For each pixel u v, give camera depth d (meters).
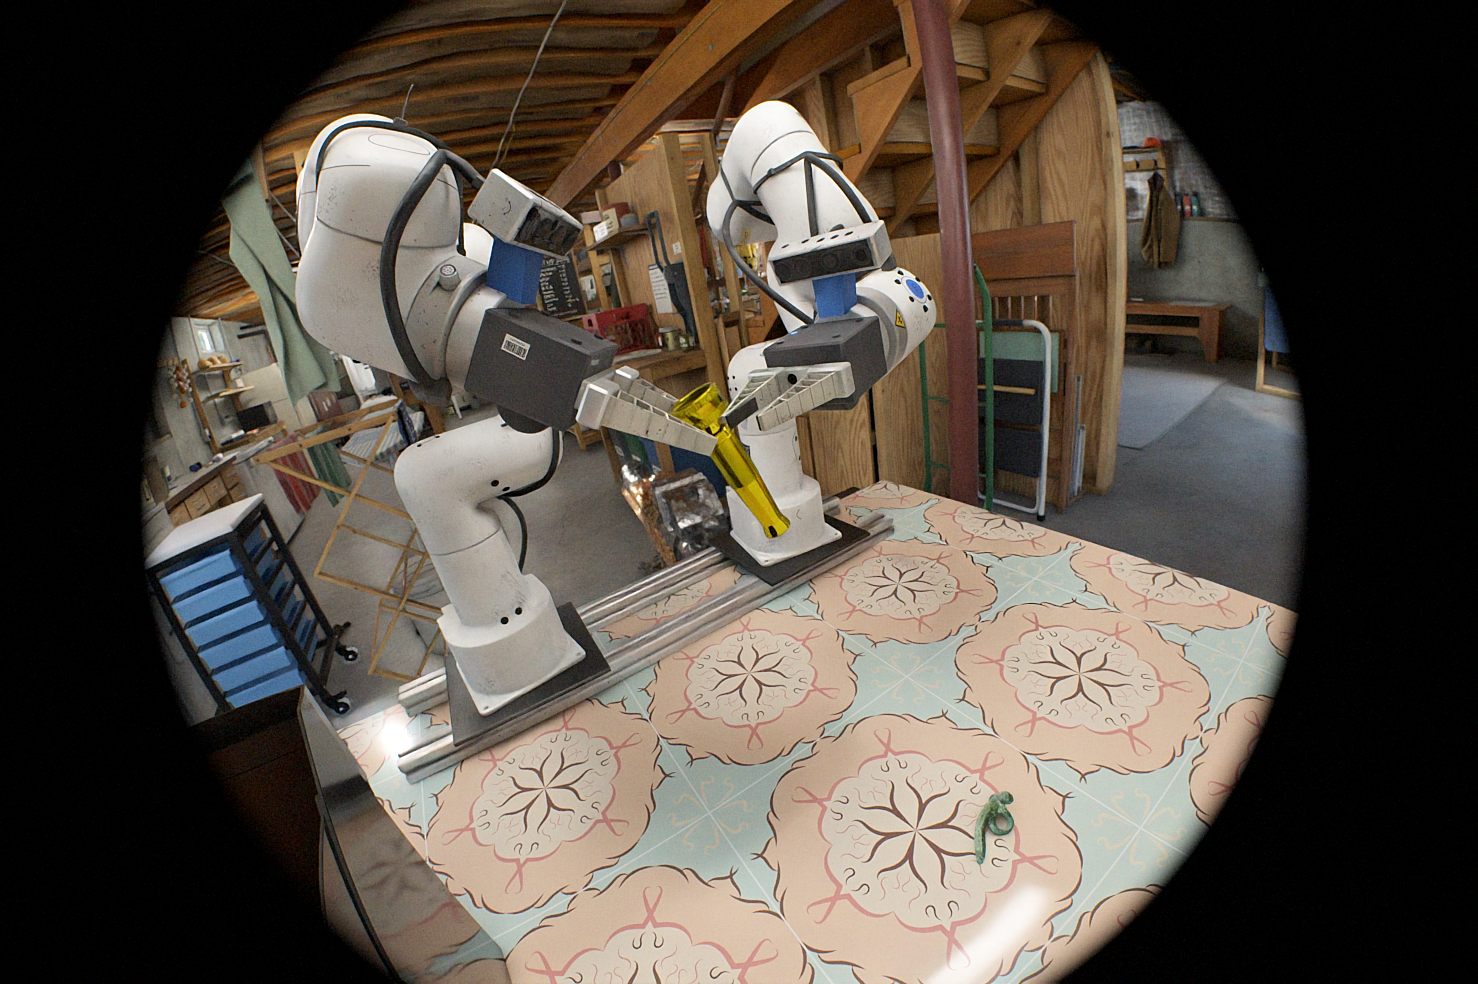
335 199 0.215
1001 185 2.179
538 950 0.327
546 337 0.252
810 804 0.407
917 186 1.979
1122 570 0.586
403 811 0.460
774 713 0.505
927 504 0.847
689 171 4.809
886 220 2.175
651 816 0.423
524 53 1.904
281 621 1.589
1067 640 0.508
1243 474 2.090
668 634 0.609
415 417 2.483
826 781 0.424
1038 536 0.694
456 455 0.482
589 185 3.528
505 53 1.868
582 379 0.261
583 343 0.270
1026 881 0.311
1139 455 2.498
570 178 3.696
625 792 0.450
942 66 1.195
